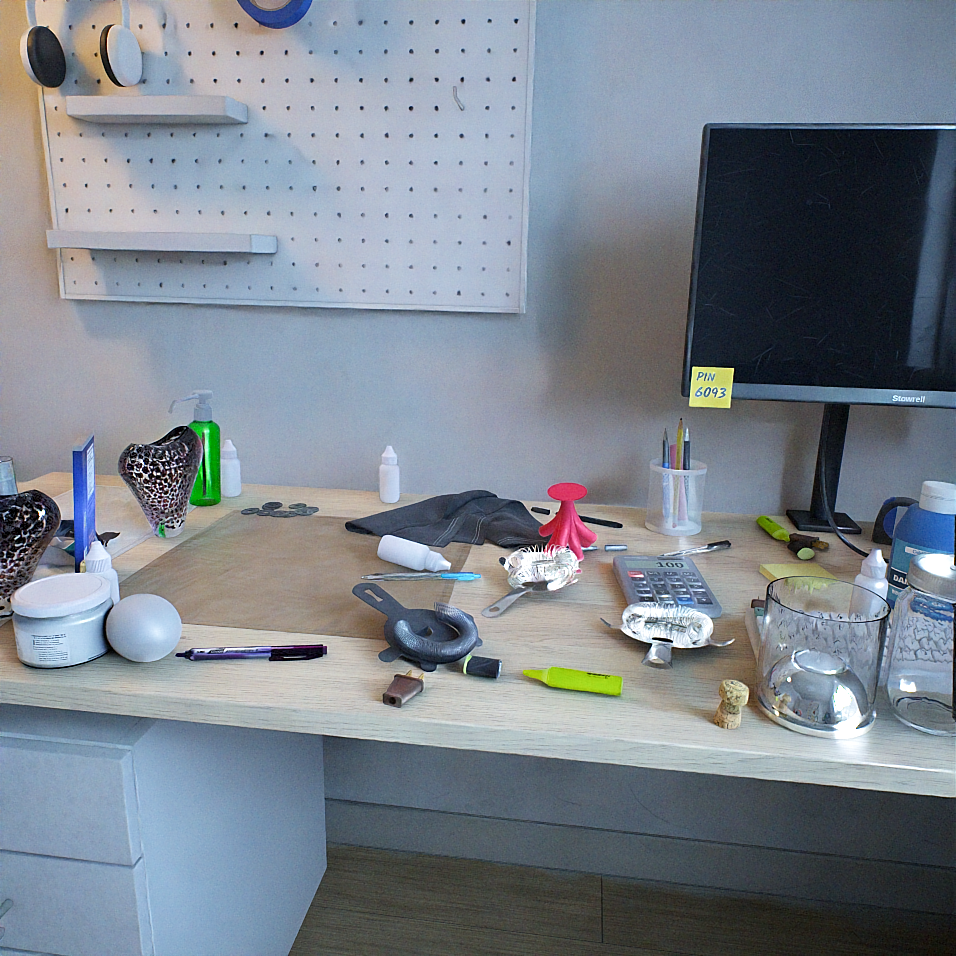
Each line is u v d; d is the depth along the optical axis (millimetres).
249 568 994
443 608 820
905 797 1390
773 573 993
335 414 1350
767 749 645
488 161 1189
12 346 1398
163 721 838
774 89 1136
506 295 1261
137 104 1163
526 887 1466
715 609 882
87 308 1361
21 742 790
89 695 715
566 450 1312
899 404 976
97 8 1208
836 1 1099
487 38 1146
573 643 819
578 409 1292
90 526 952
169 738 853
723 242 963
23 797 795
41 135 1295
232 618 855
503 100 1164
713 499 1300
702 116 1158
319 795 1391
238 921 1067
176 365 1366
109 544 1065
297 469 1385
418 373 1312
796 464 1268
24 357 1400
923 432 1229
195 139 1238
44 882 820
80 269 1318
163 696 705
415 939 1348
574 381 1281
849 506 1273
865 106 1126
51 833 802
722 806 1442
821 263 953
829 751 645
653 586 925
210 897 977
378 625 847
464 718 679
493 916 1399
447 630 817
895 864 1419
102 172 1271
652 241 1211
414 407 1328
